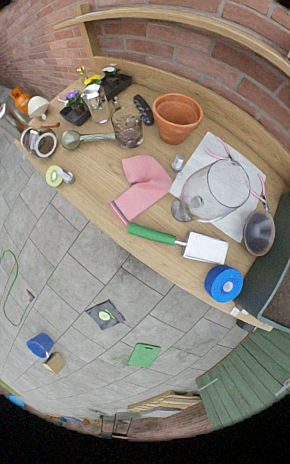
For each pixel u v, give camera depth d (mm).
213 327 991
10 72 980
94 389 729
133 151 402
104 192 380
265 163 392
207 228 357
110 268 1143
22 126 353
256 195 361
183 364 885
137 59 402
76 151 408
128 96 451
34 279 1109
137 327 1023
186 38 235
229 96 349
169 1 113
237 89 306
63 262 1152
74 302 1073
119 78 462
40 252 1170
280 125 291
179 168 368
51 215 1240
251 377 339
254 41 88
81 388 711
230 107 332
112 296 1092
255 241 328
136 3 142
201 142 405
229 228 354
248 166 389
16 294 1057
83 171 393
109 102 447
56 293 1089
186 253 343
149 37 281
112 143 409
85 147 409
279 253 251
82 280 1120
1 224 1225
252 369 429
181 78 347
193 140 407
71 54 481
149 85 445
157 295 1091
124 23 242
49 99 1307
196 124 293
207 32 181
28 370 680
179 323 1022
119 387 774
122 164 373
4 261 1136
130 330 1017
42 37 338
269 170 387
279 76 167
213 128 418
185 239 353
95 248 1179
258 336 762
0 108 238
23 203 1269
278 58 82
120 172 390
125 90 460
